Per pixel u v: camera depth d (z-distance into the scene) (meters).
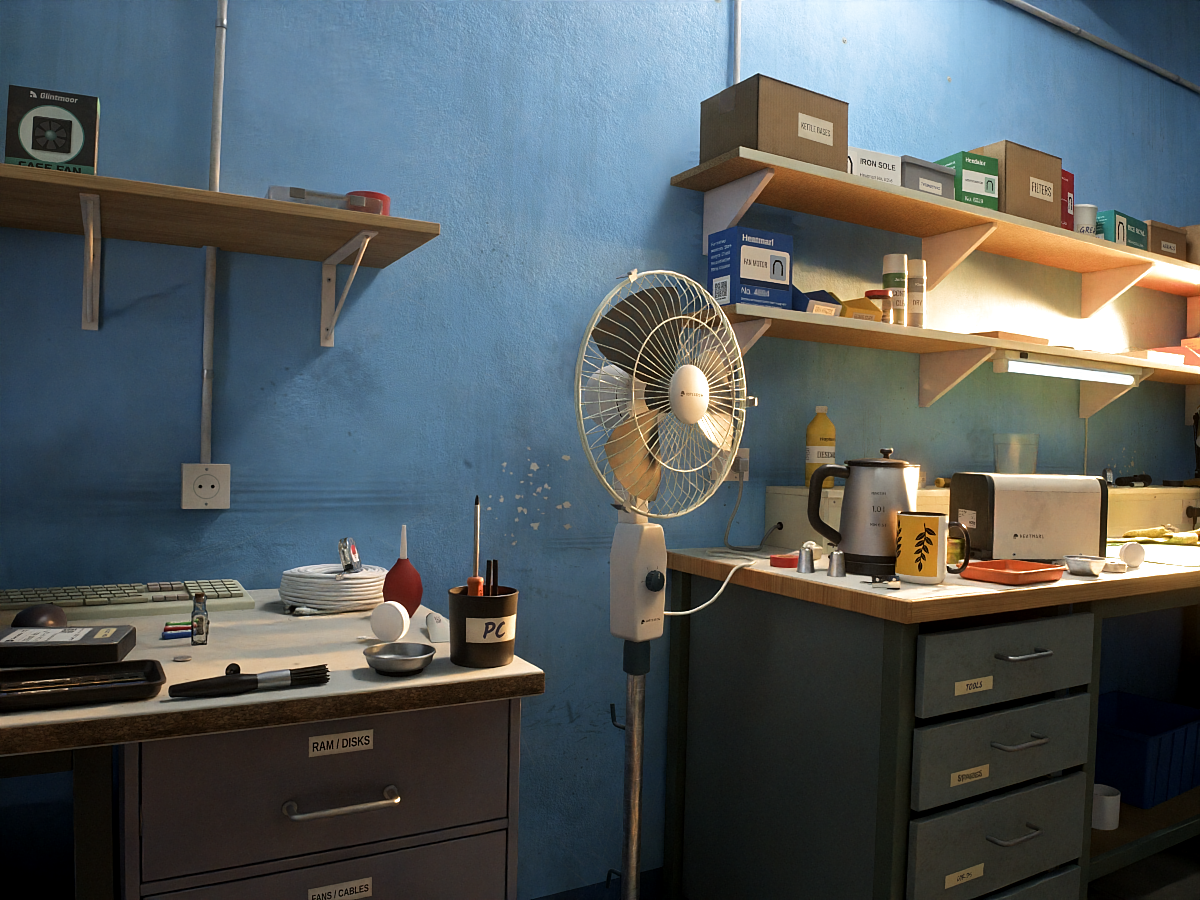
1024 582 1.508
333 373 1.587
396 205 1.638
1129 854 1.983
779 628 1.658
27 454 1.352
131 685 0.843
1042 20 2.596
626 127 1.881
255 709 0.868
